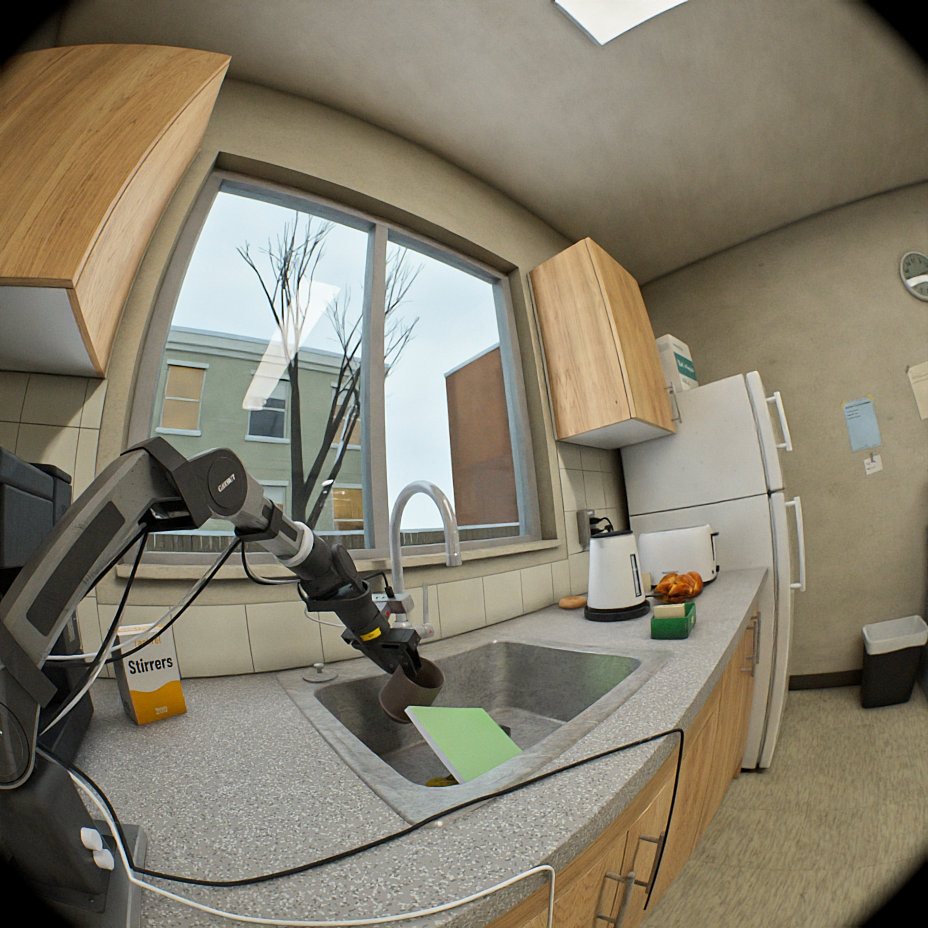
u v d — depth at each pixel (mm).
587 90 920
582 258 1236
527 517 1276
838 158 786
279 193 855
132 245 430
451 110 1044
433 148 1236
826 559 1322
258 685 519
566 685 670
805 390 1472
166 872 85
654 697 404
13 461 160
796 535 1482
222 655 544
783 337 1558
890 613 942
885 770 373
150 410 590
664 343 1441
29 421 357
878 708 712
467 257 1331
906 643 691
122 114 244
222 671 534
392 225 1114
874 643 837
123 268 425
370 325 994
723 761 643
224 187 763
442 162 1280
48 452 384
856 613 1116
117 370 501
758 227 1520
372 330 992
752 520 1089
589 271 1213
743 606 688
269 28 518
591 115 1044
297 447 5074
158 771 209
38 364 350
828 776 572
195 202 668
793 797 589
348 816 221
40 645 101
